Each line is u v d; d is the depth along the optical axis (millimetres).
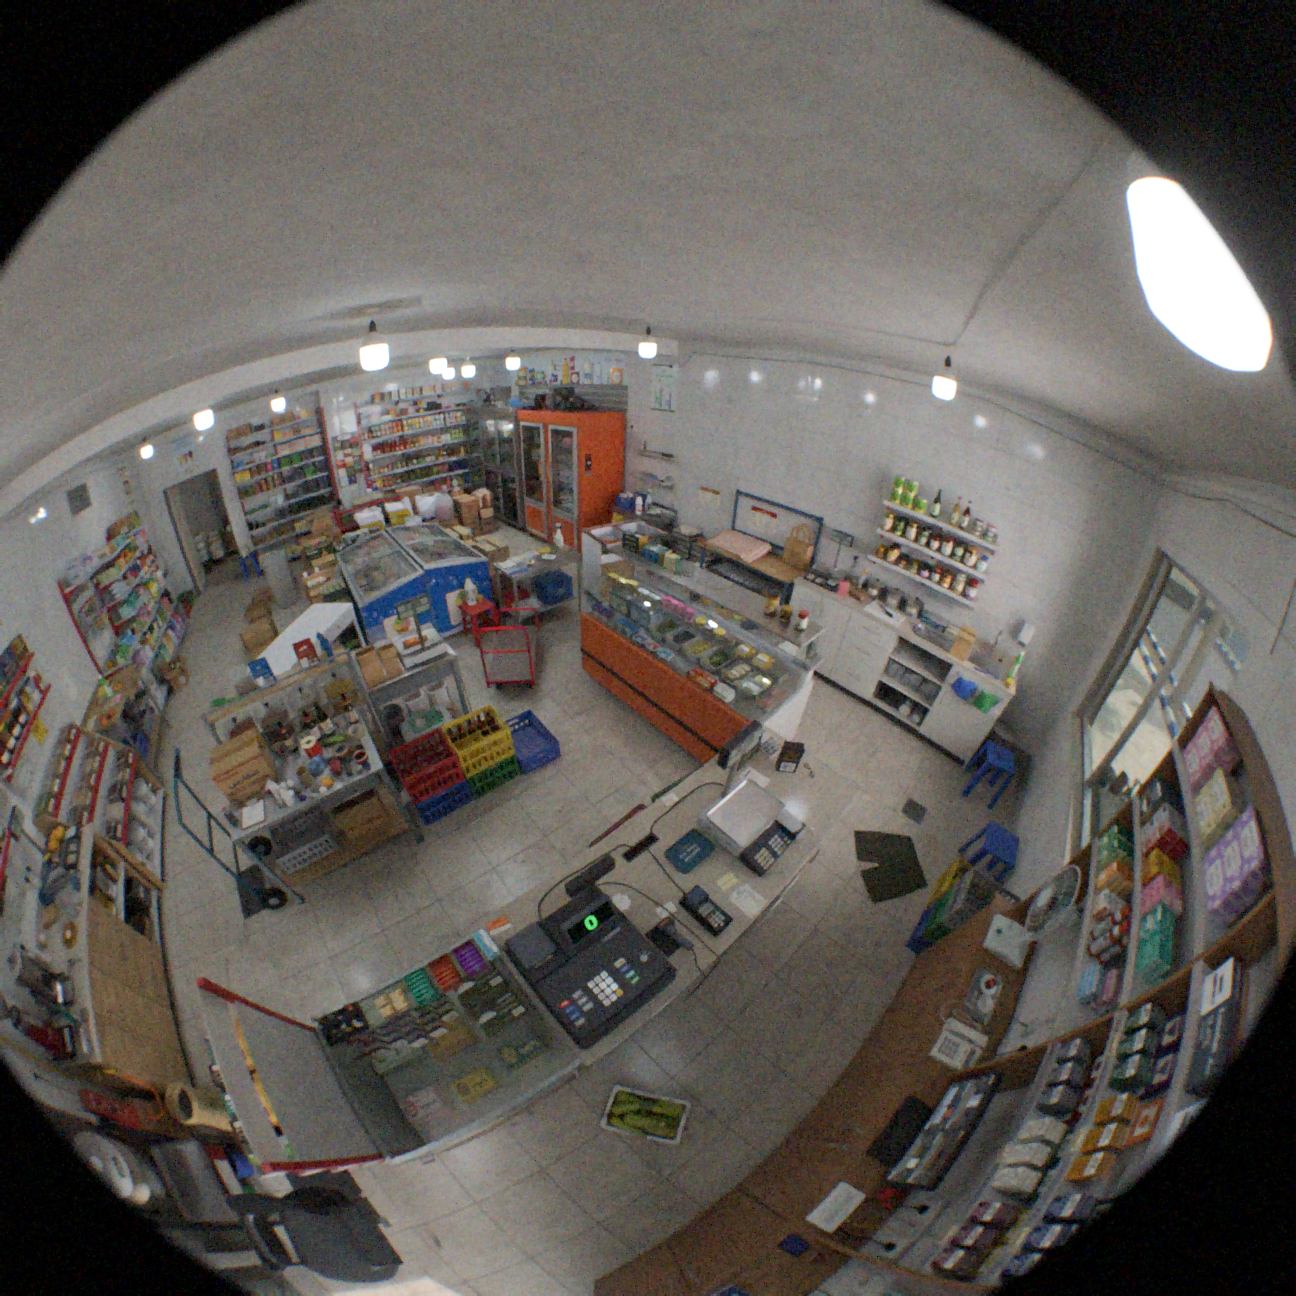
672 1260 527
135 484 3690
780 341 3162
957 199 324
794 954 2022
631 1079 1500
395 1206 728
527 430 6015
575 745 3353
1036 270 407
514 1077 1183
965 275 647
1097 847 893
